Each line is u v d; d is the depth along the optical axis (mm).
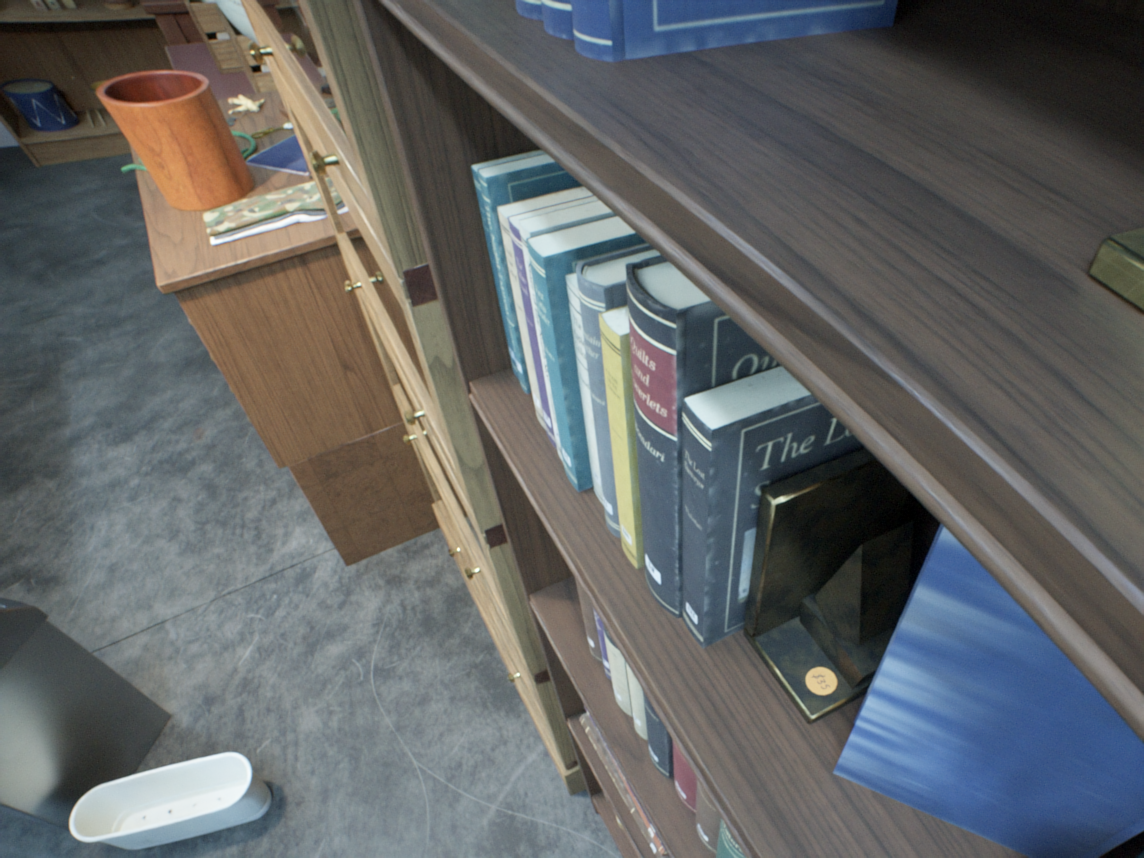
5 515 1935
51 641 1258
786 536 367
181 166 1200
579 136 193
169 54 2301
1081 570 106
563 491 515
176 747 1551
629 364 343
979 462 116
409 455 1699
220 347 1260
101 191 3097
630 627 453
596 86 205
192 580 1818
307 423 1482
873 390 132
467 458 732
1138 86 228
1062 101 215
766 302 150
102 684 1387
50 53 3180
